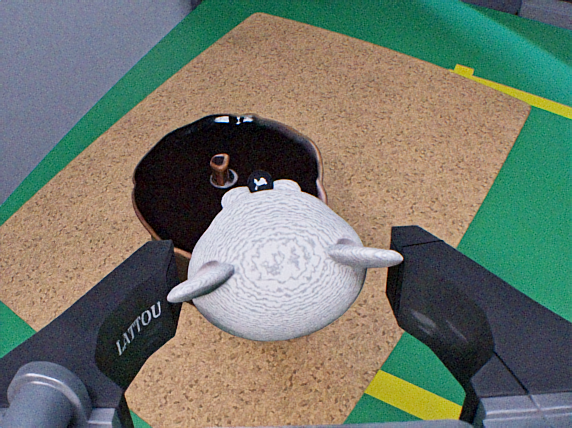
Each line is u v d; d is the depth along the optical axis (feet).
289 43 1.611
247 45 1.644
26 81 2.087
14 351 0.394
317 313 0.485
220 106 1.495
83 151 1.509
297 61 1.549
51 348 0.390
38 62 2.016
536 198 1.142
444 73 1.411
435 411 0.950
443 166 1.226
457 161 1.227
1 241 1.386
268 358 1.062
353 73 1.473
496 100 1.318
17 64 2.002
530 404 0.267
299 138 1.012
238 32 1.699
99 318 0.416
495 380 0.286
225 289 0.486
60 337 0.401
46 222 1.386
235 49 1.643
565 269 1.033
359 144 1.314
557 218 1.102
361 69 1.478
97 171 1.449
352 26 1.636
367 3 1.707
